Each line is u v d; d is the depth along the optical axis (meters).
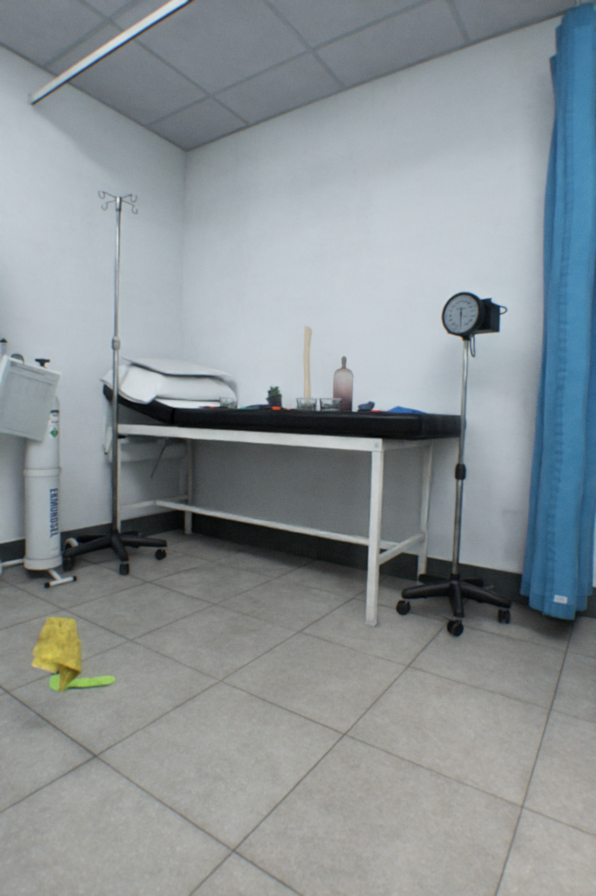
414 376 2.209
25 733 1.089
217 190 2.835
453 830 0.861
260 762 1.032
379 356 2.301
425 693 1.315
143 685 1.315
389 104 2.225
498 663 1.484
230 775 0.990
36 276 2.267
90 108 2.427
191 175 2.950
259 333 2.694
